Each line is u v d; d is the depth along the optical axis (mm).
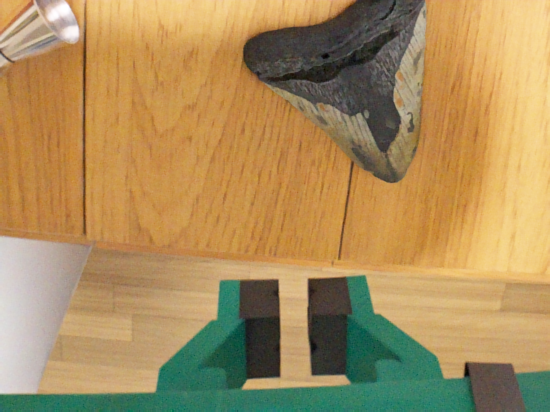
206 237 509
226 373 166
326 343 176
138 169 490
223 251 514
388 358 162
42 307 670
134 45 461
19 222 500
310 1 457
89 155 485
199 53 465
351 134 473
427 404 136
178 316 1456
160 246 545
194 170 492
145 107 475
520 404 133
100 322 1454
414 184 502
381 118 467
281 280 1436
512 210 513
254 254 516
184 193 497
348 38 440
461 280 1455
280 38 448
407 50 458
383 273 1441
